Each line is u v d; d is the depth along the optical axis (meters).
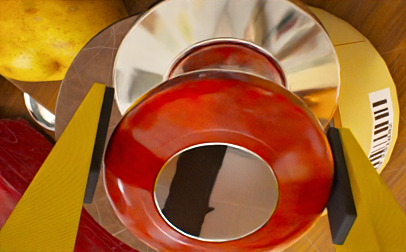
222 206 0.171
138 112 0.174
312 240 0.446
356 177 0.176
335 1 0.421
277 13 0.238
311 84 0.242
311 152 0.172
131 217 0.177
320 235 0.444
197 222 0.173
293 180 0.171
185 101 0.170
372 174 0.179
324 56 0.243
